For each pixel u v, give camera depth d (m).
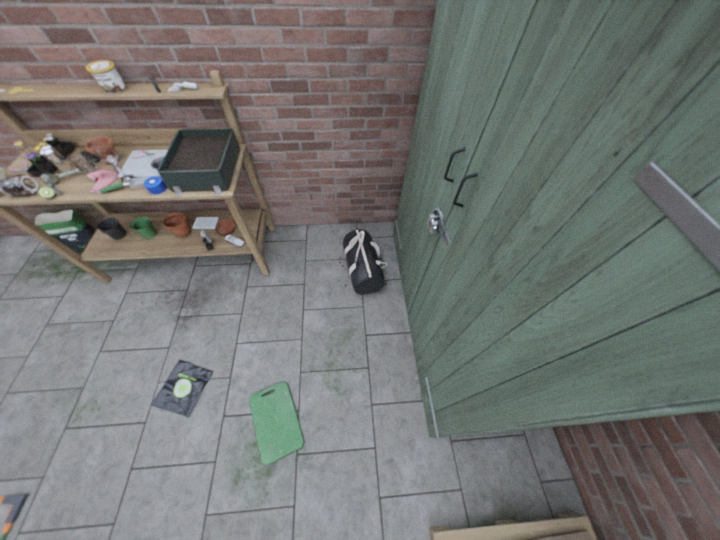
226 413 1.678
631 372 0.434
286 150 1.900
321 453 1.580
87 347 1.875
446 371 1.261
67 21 1.276
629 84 0.416
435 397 1.443
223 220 2.121
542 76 0.590
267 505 1.447
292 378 1.798
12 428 1.608
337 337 1.957
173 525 1.396
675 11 0.356
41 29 1.294
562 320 0.567
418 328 1.721
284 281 2.200
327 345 1.924
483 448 1.611
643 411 0.438
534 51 0.610
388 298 2.140
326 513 1.436
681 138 0.356
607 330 0.470
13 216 1.541
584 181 0.501
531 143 0.633
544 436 1.654
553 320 0.592
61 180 1.529
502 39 0.723
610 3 0.439
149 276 2.194
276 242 2.417
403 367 1.855
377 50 1.457
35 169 1.549
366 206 2.400
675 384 0.376
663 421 1.083
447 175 1.138
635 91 0.408
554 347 0.593
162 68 1.453
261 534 1.386
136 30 1.319
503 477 1.538
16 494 1.426
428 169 1.378
